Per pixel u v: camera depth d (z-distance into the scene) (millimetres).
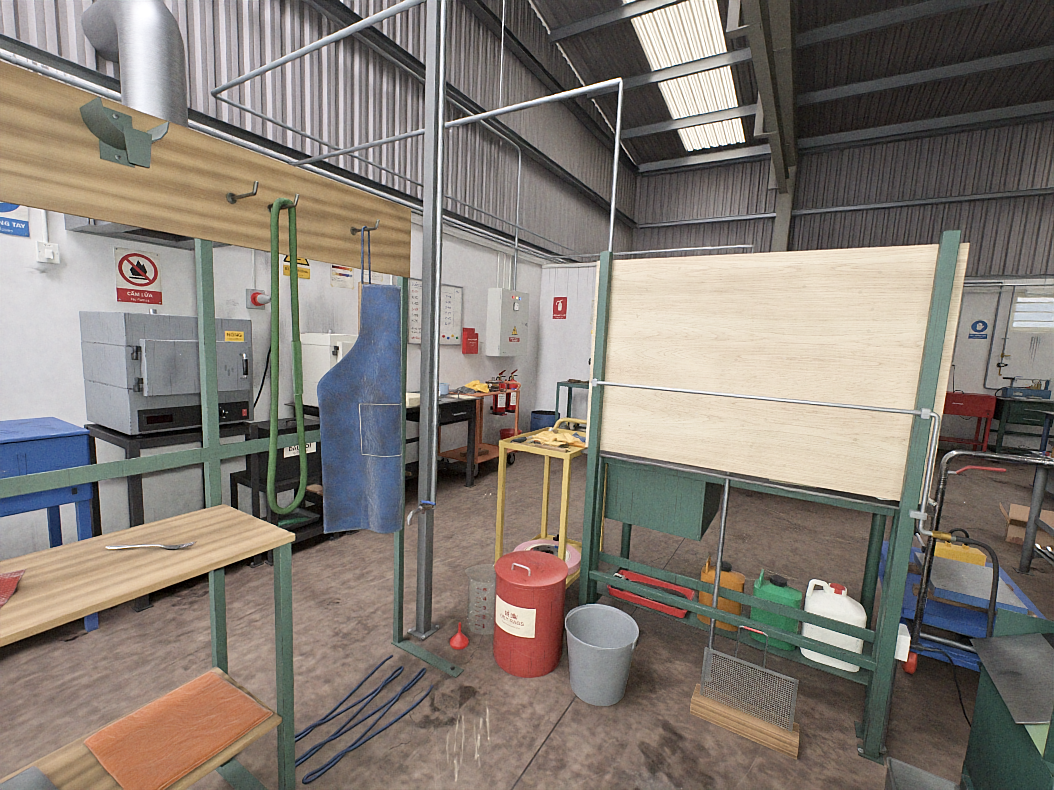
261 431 2652
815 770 1487
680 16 5468
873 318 1473
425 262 1877
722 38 5701
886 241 7185
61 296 2246
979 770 1275
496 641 1896
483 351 5178
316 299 3389
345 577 2520
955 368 6787
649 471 1986
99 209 1023
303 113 3327
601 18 5490
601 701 1701
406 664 1878
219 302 2842
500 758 1477
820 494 1589
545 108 6022
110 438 2159
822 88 6374
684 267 1756
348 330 3649
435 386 1924
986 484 5055
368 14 3690
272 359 1324
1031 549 2929
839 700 1794
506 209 5504
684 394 1795
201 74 2758
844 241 7458
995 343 6546
